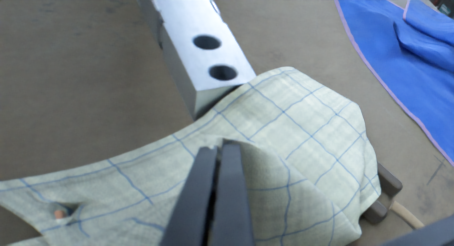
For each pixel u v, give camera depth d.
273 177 0.105
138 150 0.136
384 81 0.295
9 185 0.098
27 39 0.138
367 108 0.255
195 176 0.059
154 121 0.148
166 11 0.160
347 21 0.322
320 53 0.264
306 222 0.121
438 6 2.938
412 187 0.228
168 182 0.134
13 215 0.103
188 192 0.051
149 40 0.174
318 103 0.188
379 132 0.245
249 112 0.161
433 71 0.376
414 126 0.280
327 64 0.260
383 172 0.200
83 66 0.145
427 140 0.278
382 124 0.253
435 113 0.309
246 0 0.249
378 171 0.199
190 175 0.059
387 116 0.265
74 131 0.127
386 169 0.203
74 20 0.156
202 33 0.165
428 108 0.310
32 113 0.123
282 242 0.115
